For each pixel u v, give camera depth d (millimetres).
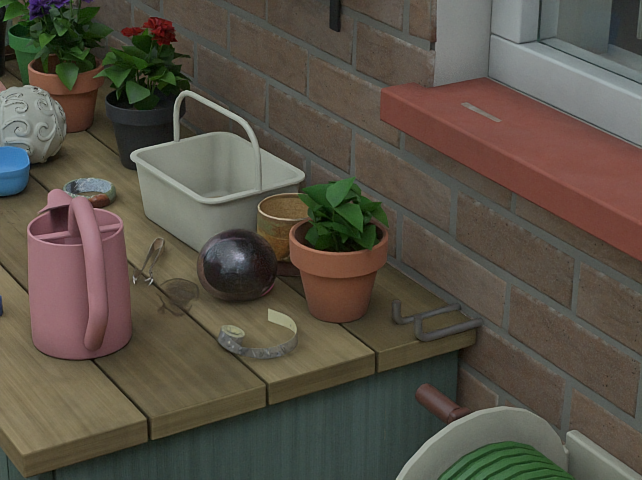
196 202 1934
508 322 1773
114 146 2328
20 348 1748
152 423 1618
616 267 1578
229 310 1838
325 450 1788
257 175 1936
